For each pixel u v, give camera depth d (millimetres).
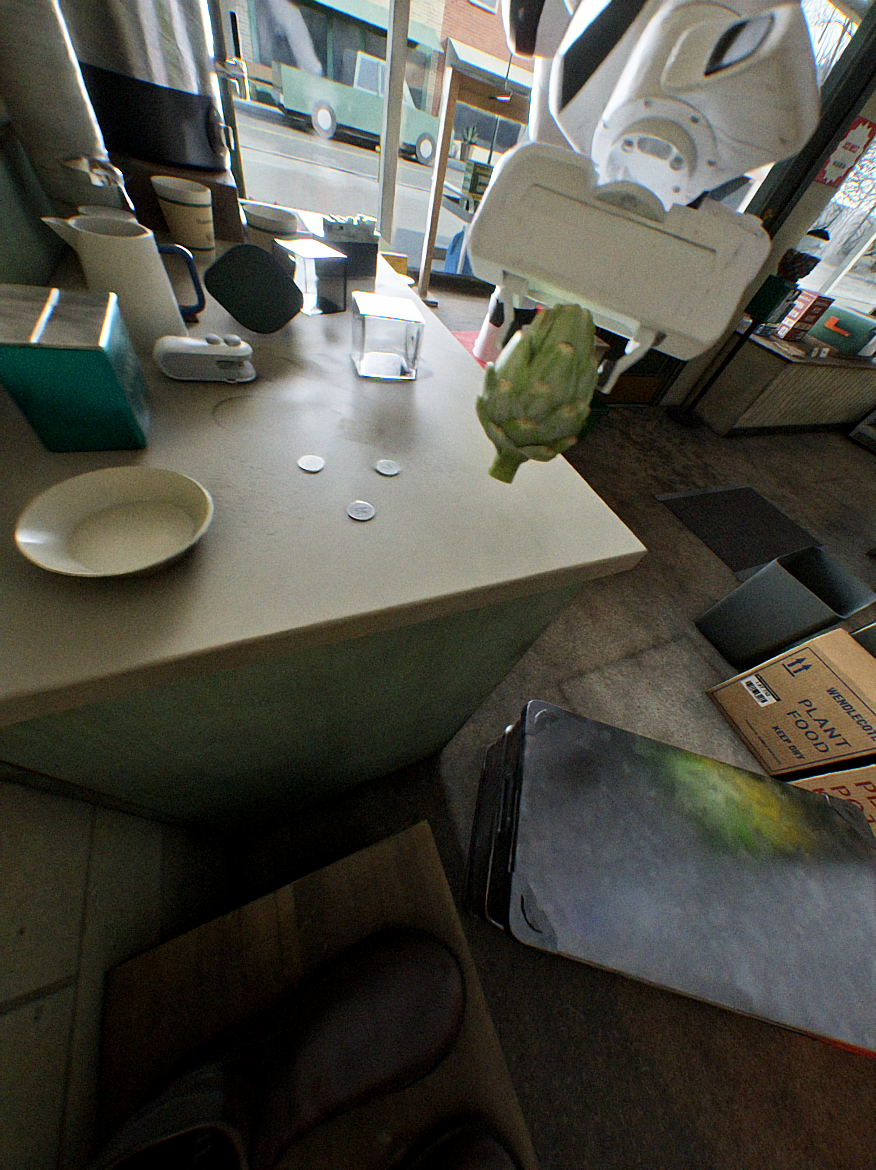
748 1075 797
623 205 258
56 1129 276
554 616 484
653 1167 696
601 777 781
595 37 270
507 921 609
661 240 262
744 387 2801
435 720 703
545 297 304
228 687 305
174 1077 312
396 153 3186
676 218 256
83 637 228
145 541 275
